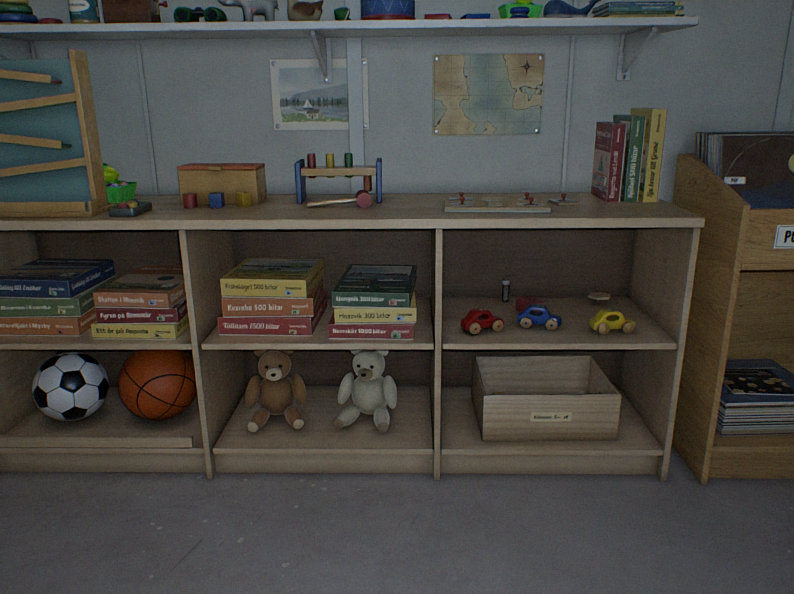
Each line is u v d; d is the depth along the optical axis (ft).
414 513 5.712
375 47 6.393
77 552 5.260
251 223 5.427
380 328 5.861
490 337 5.925
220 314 6.061
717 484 6.095
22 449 6.216
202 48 6.431
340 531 5.485
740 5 6.209
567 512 5.707
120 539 5.411
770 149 5.889
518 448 6.122
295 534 5.453
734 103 6.482
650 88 6.456
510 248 6.944
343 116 6.595
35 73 5.401
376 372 6.498
